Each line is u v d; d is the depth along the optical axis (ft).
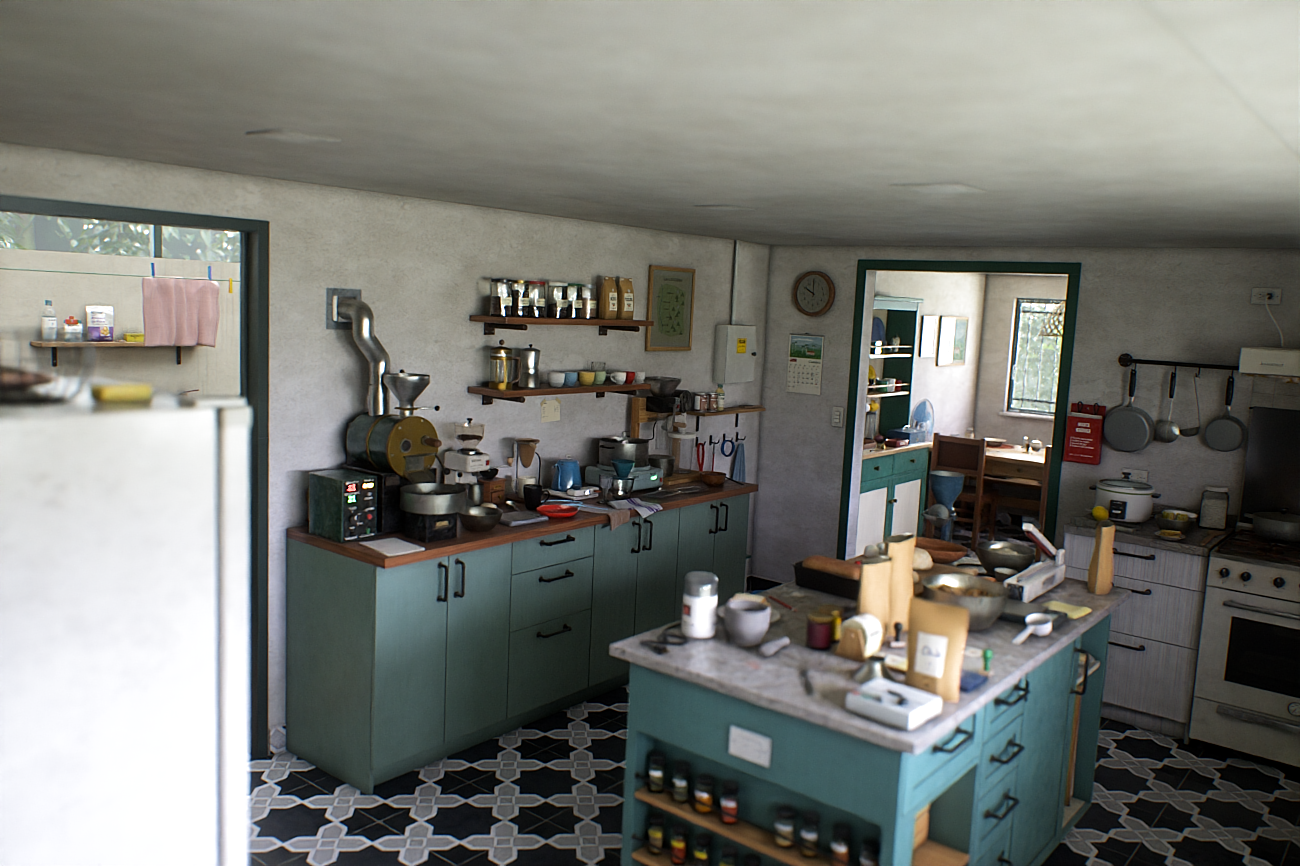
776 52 5.046
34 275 18.323
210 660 6.131
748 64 5.327
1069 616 10.822
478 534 13.274
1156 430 16.520
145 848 5.949
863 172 9.286
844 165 8.894
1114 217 12.187
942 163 8.495
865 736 7.734
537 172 10.495
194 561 5.982
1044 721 10.504
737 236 18.916
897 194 10.896
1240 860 11.838
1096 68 5.055
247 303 12.595
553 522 14.188
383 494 12.879
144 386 6.087
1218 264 16.066
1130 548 15.293
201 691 6.109
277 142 9.187
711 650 9.278
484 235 15.116
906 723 7.677
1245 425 15.979
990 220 13.335
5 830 5.345
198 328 16.745
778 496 21.397
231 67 6.034
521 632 13.986
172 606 5.909
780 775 8.394
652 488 17.110
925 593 10.391
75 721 5.559
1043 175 8.914
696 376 19.623
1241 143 6.910
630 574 15.706
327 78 6.220
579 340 16.965
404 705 12.535
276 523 12.991
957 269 18.668
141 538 5.725
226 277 21.108
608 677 15.575
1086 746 12.289
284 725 13.386
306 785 12.534
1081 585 12.187
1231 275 15.964
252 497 12.816
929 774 8.201
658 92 6.157
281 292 12.680
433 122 7.668
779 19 4.463
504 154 9.251
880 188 10.436
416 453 13.139
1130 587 15.329
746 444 21.256
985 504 30.166
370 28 4.963
